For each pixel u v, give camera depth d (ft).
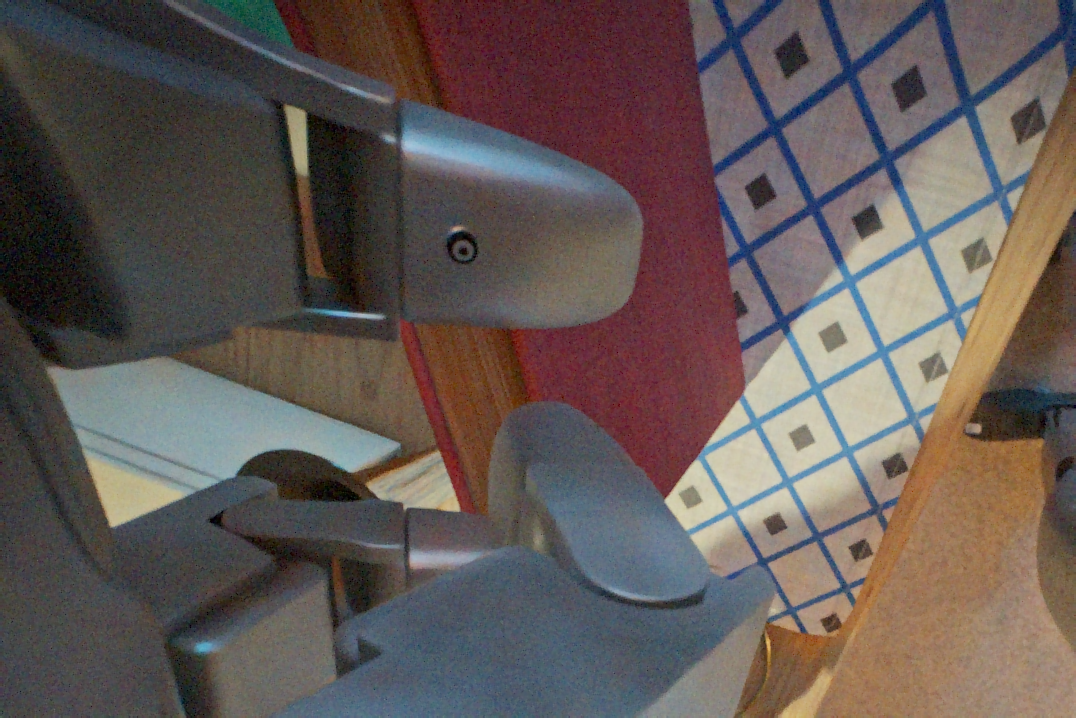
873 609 4.416
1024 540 4.001
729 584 0.247
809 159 0.971
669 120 0.817
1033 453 3.751
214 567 0.334
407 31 0.427
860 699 4.788
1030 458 3.767
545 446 0.305
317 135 0.294
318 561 0.378
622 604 0.224
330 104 0.260
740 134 0.972
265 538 0.359
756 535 1.281
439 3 0.420
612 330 0.644
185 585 0.321
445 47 0.421
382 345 1.248
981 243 0.981
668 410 0.780
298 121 1.087
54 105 0.203
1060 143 0.913
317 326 0.301
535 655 0.197
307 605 0.354
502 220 0.294
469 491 0.581
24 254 0.219
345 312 0.302
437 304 0.307
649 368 0.729
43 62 0.202
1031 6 0.856
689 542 0.261
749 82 0.939
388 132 0.267
